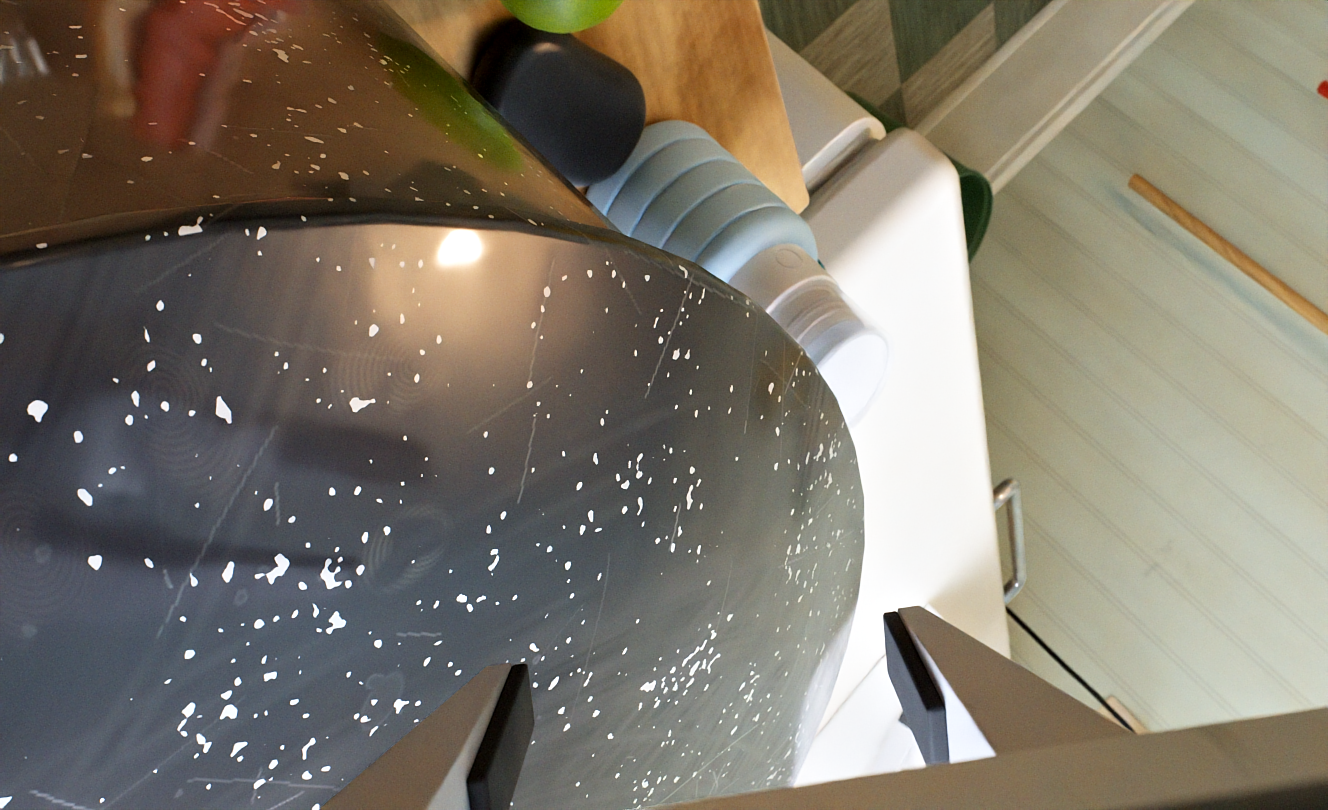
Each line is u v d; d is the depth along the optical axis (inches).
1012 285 85.92
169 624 5.51
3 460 4.91
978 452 39.09
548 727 7.88
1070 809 2.70
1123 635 74.58
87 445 5.13
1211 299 83.20
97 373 5.11
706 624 8.91
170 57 6.90
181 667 5.62
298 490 5.84
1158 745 2.95
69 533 5.13
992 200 81.85
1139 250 85.60
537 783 8.05
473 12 17.21
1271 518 76.29
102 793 5.59
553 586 7.31
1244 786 2.72
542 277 6.75
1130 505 77.95
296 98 7.20
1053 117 90.70
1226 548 75.91
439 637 6.75
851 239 28.19
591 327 7.11
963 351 34.16
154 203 5.85
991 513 43.27
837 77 81.91
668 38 20.00
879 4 80.71
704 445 8.24
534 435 6.89
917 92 89.23
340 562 6.08
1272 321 81.86
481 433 6.59
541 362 6.84
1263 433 78.68
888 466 35.00
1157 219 86.43
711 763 10.11
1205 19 93.10
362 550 6.15
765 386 8.82
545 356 6.86
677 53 20.32
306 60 7.74
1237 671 72.74
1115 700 72.83
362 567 6.18
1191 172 87.63
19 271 4.83
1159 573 75.85
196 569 5.55
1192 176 87.48
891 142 29.20
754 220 19.44
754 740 10.69
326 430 5.90
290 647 6.02
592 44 18.99
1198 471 78.24
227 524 5.61
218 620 5.68
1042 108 90.98
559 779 8.24
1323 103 88.43
